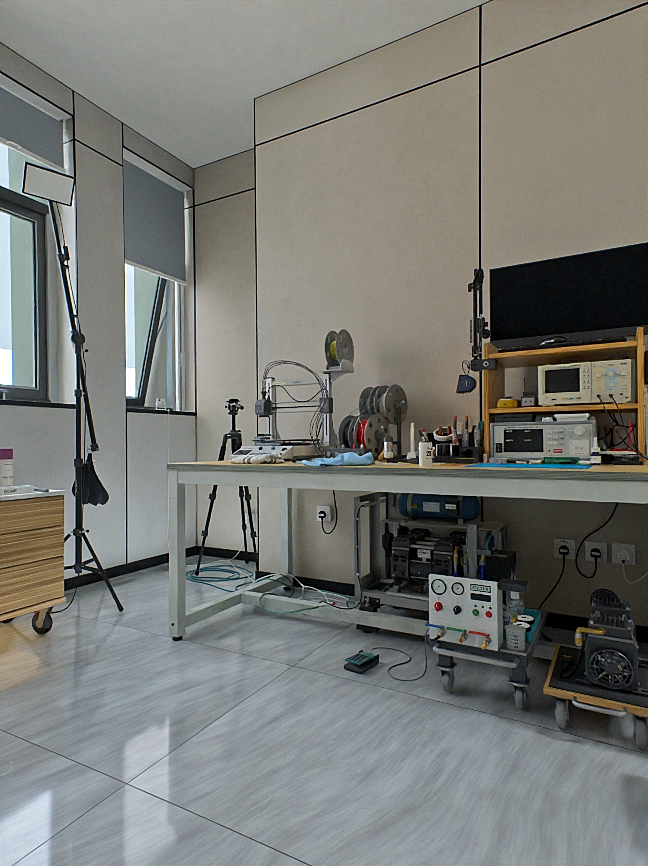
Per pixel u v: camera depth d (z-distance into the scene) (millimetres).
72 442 3060
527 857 1074
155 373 4163
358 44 2761
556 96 2365
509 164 2459
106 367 3267
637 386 1871
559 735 1504
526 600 2417
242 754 1418
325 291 2933
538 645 1920
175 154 3775
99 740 1497
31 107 2966
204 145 3662
